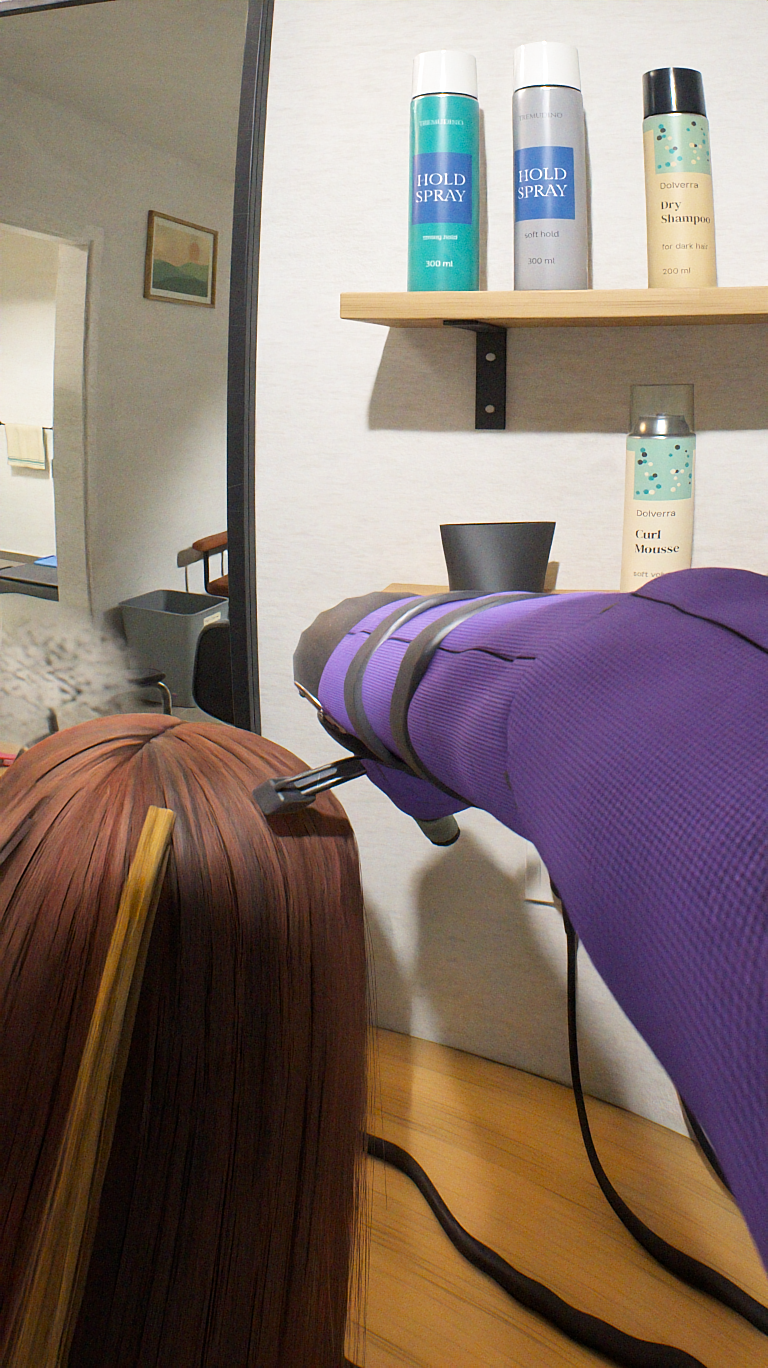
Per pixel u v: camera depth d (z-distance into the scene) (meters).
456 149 0.754
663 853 0.104
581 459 0.783
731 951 0.090
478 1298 0.586
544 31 0.859
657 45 0.834
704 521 0.750
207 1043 0.366
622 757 0.122
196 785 0.430
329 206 0.872
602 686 0.142
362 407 0.831
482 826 0.730
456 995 0.705
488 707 0.169
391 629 0.269
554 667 0.153
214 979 0.369
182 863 0.388
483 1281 0.591
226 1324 0.364
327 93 0.893
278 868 0.406
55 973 0.362
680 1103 0.662
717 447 0.760
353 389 0.836
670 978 0.098
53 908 0.374
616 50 0.841
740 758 0.107
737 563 0.736
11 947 0.372
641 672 0.139
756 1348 0.586
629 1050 0.673
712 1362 0.579
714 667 0.130
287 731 0.786
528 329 0.813
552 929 0.698
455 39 0.876
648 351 0.788
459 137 0.756
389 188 0.863
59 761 0.443
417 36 0.884
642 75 0.752
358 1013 0.447
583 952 0.690
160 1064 0.361
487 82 0.861
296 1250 0.383
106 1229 0.353
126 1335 0.349
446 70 0.766
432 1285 0.589
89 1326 0.348
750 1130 0.086
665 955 0.099
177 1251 0.360
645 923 0.103
